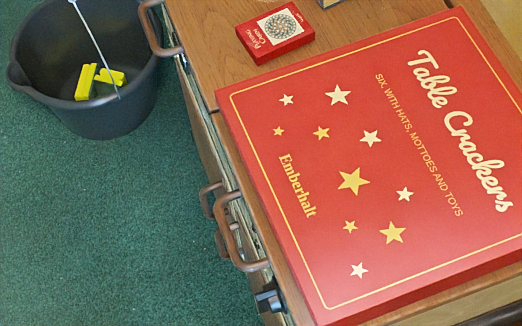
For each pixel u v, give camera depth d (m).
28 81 1.811
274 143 0.979
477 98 0.995
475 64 1.021
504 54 1.099
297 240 0.912
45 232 1.830
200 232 1.807
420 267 0.887
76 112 1.772
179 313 1.713
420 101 0.998
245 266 0.969
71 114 1.789
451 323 1.030
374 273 0.887
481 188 0.932
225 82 1.103
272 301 1.042
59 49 1.950
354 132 0.981
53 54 1.940
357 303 0.870
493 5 1.264
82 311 1.729
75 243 1.812
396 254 0.897
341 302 0.872
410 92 1.005
